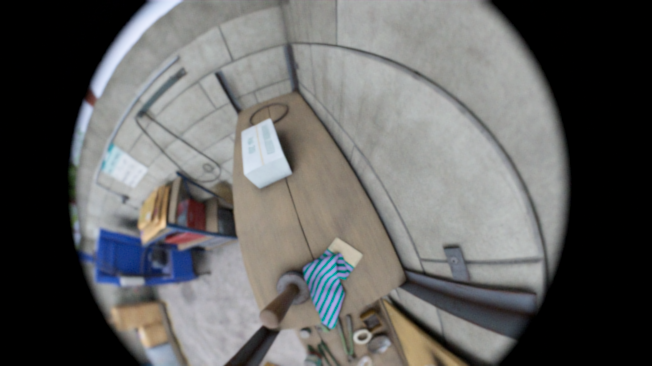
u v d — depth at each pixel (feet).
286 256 0.870
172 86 0.839
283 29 1.019
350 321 1.563
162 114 1.030
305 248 0.892
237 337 2.747
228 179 3.518
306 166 1.205
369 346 1.231
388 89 0.428
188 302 3.197
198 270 4.218
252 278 0.788
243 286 4.076
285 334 3.087
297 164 1.222
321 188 1.096
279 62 1.525
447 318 0.289
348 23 0.330
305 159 1.242
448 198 0.345
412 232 0.628
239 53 1.100
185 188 2.759
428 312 0.478
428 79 0.242
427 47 0.164
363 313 1.656
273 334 0.548
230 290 3.932
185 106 1.266
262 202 1.074
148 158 1.317
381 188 0.861
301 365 2.215
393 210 0.790
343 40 0.451
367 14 0.221
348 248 0.865
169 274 2.173
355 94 0.674
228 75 1.323
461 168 0.261
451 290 0.298
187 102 1.239
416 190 0.523
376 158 0.783
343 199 1.041
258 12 0.640
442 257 0.400
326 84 0.959
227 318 3.207
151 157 1.369
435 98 0.255
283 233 0.949
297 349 2.702
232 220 4.917
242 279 4.223
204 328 2.609
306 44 0.859
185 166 2.233
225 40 0.811
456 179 0.292
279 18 0.833
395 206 0.769
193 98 1.263
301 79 1.575
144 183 1.566
